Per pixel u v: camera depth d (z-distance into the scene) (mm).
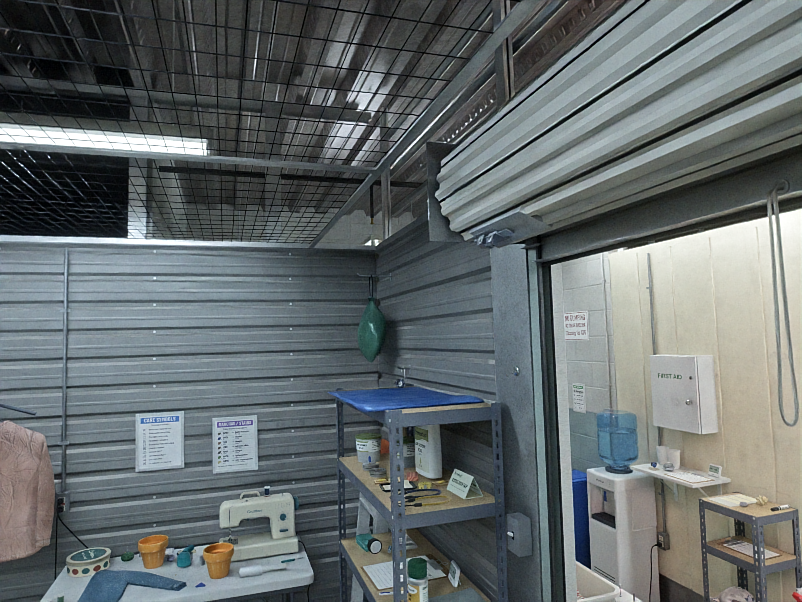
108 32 2620
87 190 5167
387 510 1744
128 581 2465
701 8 697
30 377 2752
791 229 2739
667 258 3527
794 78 655
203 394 3012
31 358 2763
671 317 3497
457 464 2253
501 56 1927
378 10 2496
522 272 1718
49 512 2478
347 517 3209
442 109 3471
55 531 2734
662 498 3543
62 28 2446
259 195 5657
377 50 2734
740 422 3021
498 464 1789
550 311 1662
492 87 3327
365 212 6409
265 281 3179
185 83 3169
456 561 2216
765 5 633
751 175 983
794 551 2696
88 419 2839
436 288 2470
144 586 2430
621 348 3946
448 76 3185
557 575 1628
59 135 1952
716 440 3172
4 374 2718
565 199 1144
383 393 2311
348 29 2669
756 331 2928
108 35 2646
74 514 2767
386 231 3344
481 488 2000
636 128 868
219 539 2977
